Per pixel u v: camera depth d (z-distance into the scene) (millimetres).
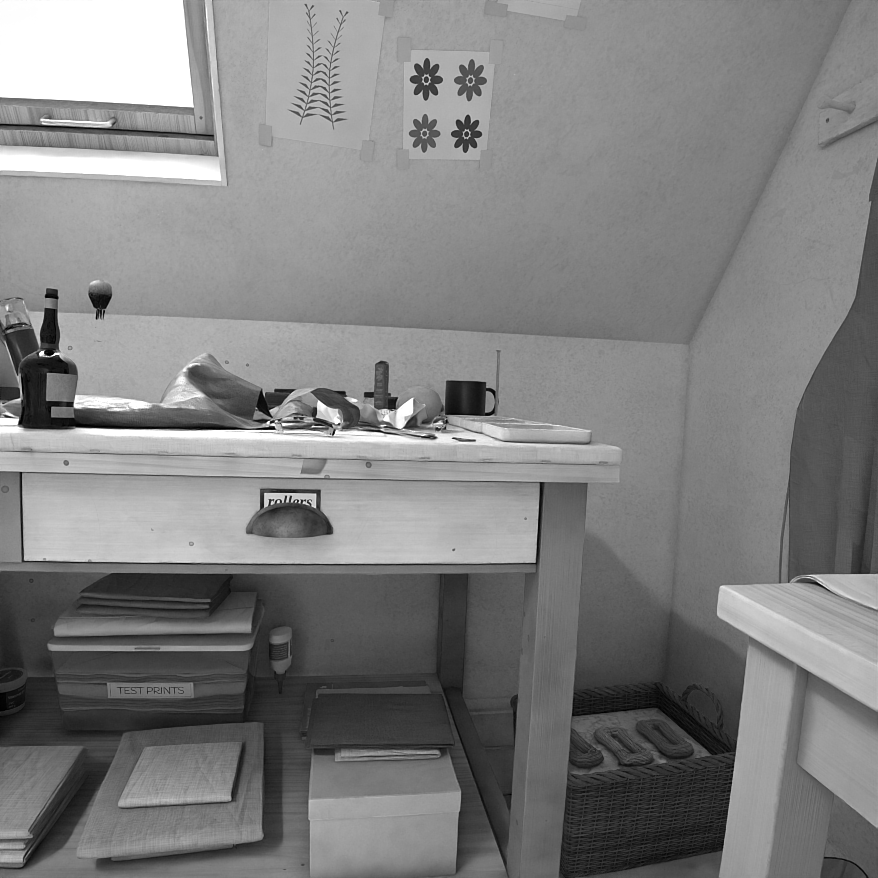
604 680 1652
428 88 1119
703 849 1198
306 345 1467
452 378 1525
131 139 1248
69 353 1387
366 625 1541
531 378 1555
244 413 939
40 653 1427
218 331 1434
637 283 1464
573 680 801
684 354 1613
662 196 1311
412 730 957
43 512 689
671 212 1339
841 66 1085
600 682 1651
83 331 1388
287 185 1226
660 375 1607
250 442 688
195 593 1209
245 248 1314
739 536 1382
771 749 469
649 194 1305
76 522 695
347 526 743
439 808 847
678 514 1643
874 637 401
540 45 1083
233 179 1206
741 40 1096
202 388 916
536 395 1561
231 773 967
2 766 941
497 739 1599
